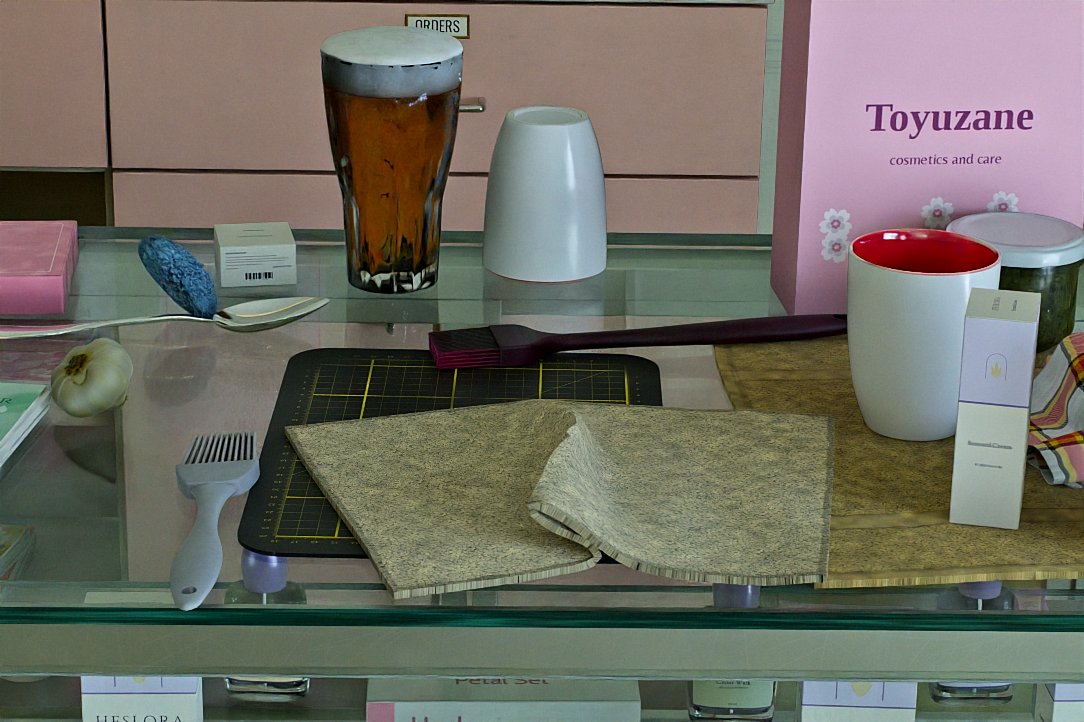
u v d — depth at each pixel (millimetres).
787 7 1644
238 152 2799
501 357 1544
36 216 3242
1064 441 1395
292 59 2765
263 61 2765
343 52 1621
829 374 1541
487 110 2788
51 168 2820
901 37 1581
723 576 1273
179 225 2825
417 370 1539
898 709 1449
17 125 2784
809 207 1612
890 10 1574
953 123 1603
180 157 2799
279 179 2810
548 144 1684
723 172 2817
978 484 1325
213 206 2819
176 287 1594
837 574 1277
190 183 2809
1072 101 1606
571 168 1688
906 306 1401
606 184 2819
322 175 2810
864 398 1443
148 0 2740
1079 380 1447
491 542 1297
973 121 1604
